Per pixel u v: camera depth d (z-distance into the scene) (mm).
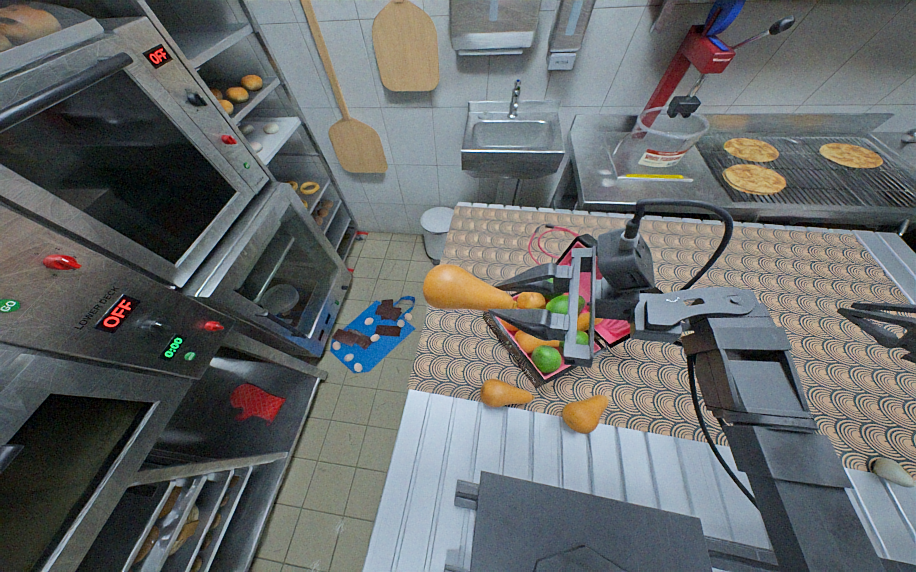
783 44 954
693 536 466
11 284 432
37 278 457
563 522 486
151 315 625
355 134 1409
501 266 860
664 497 530
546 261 860
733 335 221
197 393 1458
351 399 1504
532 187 1628
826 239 840
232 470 1038
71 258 478
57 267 463
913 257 787
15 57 505
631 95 1147
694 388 284
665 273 809
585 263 328
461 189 1709
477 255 891
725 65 810
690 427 591
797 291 751
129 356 592
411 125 1382
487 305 340
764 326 219
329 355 1652
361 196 1874
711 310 233
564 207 1540
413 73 1128
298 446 1393
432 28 994
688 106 915
